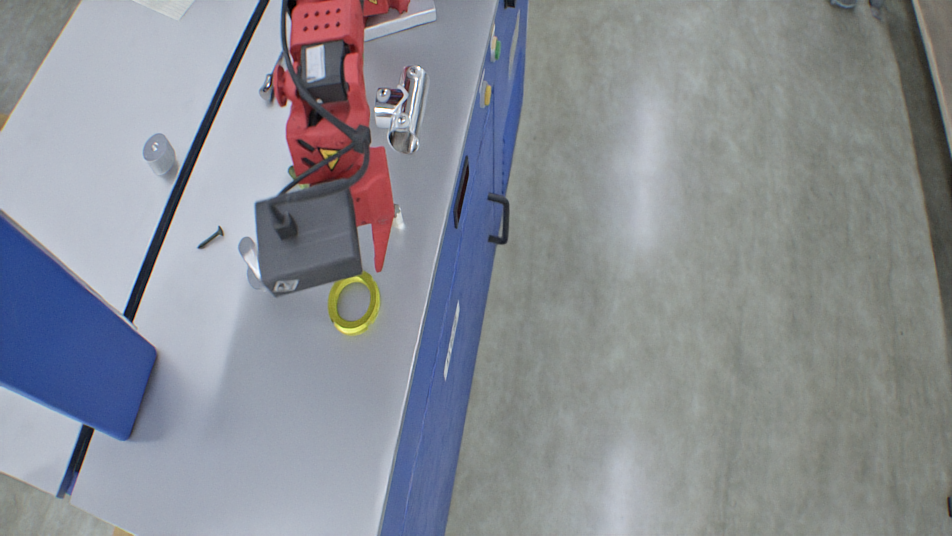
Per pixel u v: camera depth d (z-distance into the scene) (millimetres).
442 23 649
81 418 388
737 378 1272
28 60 1628
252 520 431
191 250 526
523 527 1138
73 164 564
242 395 472
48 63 625
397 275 522
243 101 600
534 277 1360
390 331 500
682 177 1486
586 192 1458
